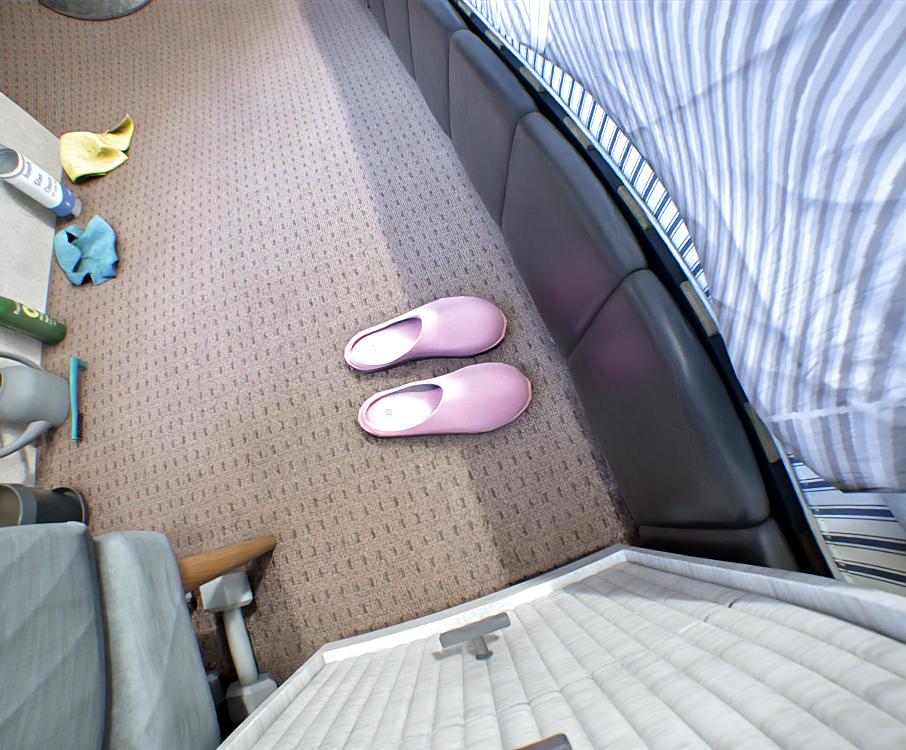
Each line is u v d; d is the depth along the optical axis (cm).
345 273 70.0
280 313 67.8
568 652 26.1
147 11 108.9
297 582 54.0
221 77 95.0
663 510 39.5
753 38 15.4
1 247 65.1
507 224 57.6
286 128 84.5
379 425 59.3
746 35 15.6
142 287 70.9
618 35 22.6
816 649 14.5
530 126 40.8
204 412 62.3
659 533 42.3
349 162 79.3
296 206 75.6
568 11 26.5
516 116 42.5
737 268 22.4
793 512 29.9
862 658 13.7
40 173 70.8
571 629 30.0
